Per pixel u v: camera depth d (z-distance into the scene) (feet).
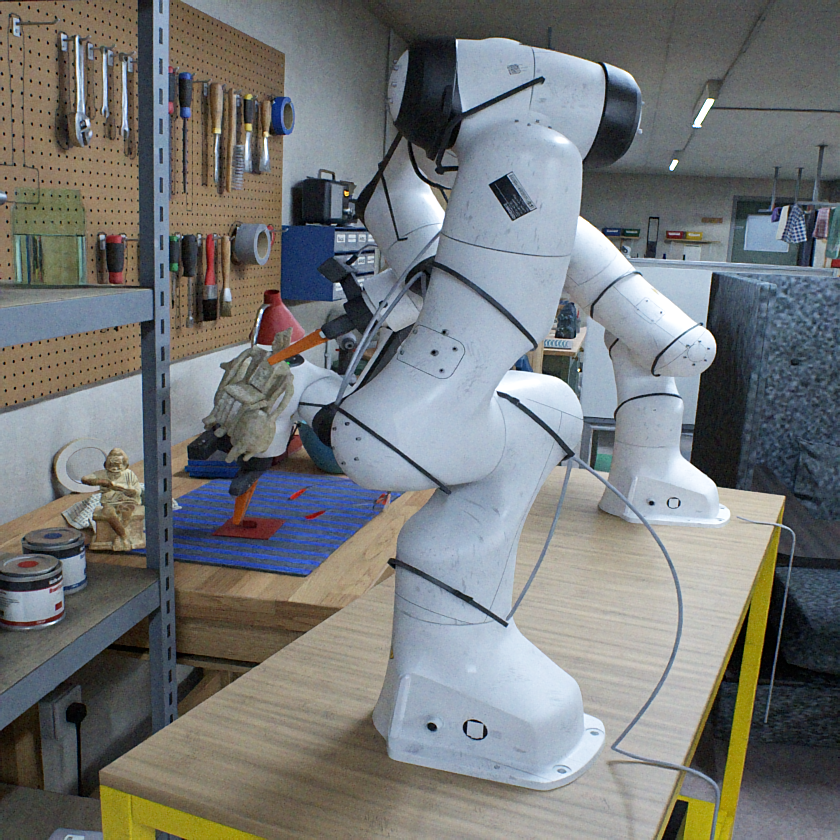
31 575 3.514
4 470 5.356
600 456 15.959
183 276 7.141
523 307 2.600
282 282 9.279
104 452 5.946
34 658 3.317
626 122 2.705
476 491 2.959
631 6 10.571
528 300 2.596
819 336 8.720
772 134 22.741
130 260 6.351
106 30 5.765
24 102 5.068
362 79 11.391
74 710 5.886
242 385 4.395
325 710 3.175
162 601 4.143
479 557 2.845
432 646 2.908
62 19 5.315
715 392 8.162
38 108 5.194
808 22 10.903
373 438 2.597
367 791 2.723
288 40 8.933
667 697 3.356
